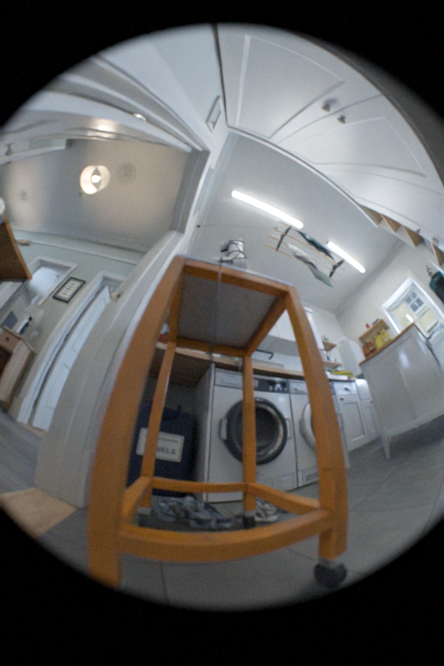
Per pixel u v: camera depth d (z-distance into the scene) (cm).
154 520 27.6
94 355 54.0
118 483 11.0
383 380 91.7
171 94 16.4
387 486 26.4
